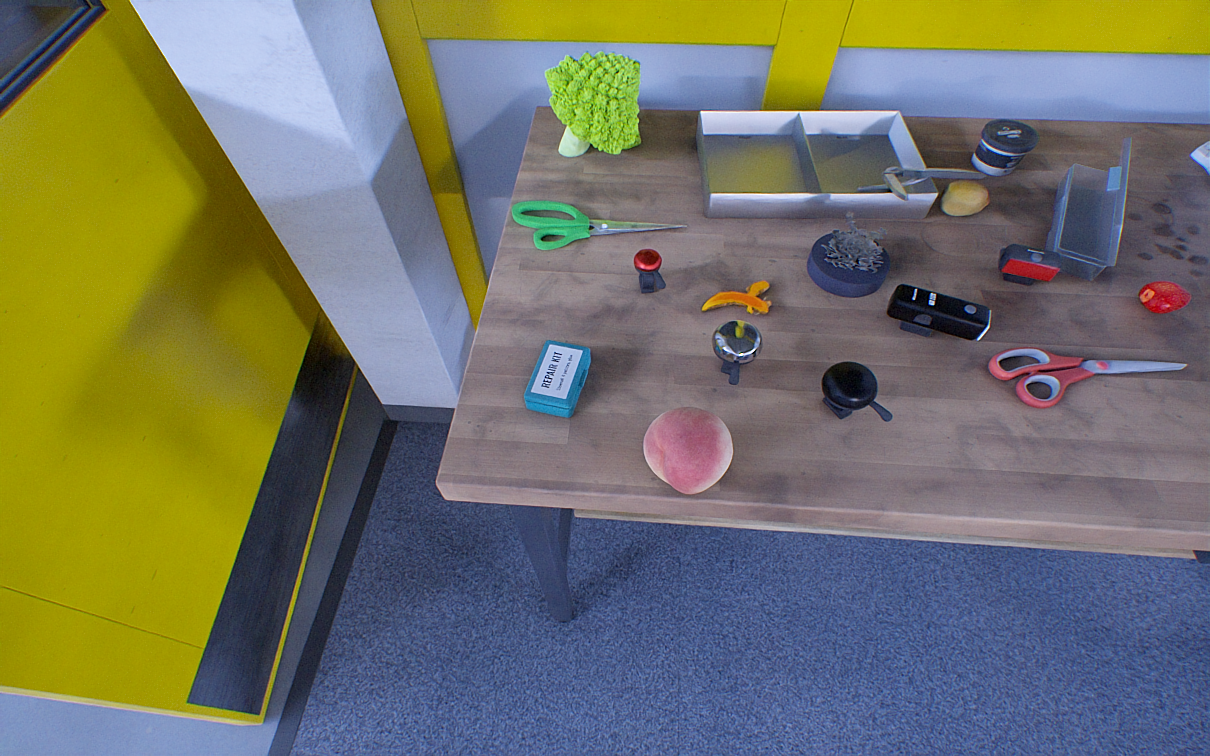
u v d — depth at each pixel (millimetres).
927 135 868
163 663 894
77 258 768
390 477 1454
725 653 1210
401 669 1203
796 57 918
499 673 1196
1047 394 602
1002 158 786
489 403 607
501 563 1326
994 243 733
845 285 669
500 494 563
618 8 879
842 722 1136
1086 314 663
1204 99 944
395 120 993
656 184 812
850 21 869
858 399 544
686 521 1147
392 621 1257
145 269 883
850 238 665
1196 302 671
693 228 758
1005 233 743
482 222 1275
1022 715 1138
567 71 777
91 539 776
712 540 1348
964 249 727
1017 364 625
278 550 1213
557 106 764
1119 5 826
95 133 802
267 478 1182
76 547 754
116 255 831
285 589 1235
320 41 759
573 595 1282
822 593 1276
